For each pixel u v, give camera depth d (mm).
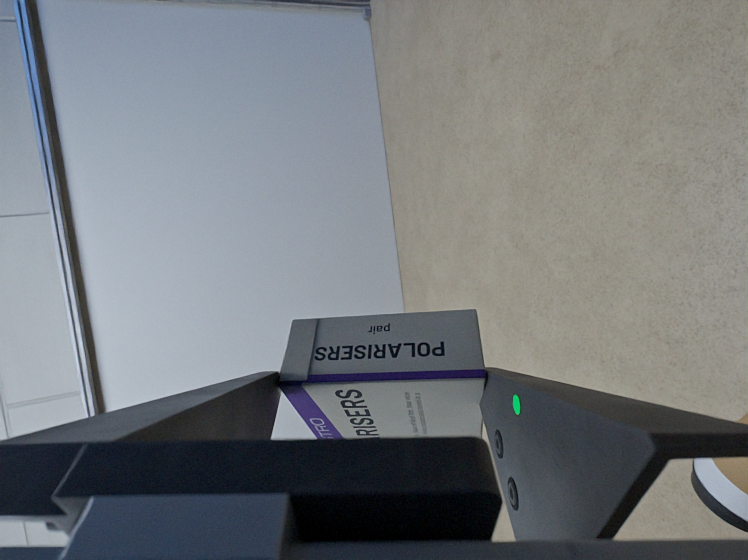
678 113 361
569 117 475
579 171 472
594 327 482
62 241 822
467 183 700
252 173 949
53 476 53
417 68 817
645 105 388
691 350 378
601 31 421
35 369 871
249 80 942
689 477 397
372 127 1034
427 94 792
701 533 393
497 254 646
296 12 971
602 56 424
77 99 842
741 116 317
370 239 1038
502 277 642
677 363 393
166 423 71
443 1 694
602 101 431
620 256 436
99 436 59
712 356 362
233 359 944
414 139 874
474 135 661
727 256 340
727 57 321
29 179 860
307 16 979
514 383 108
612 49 412
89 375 846
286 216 974
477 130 651
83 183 848
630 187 414
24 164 857
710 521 383
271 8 954
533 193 549
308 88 984
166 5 888
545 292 554
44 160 811
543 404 89
